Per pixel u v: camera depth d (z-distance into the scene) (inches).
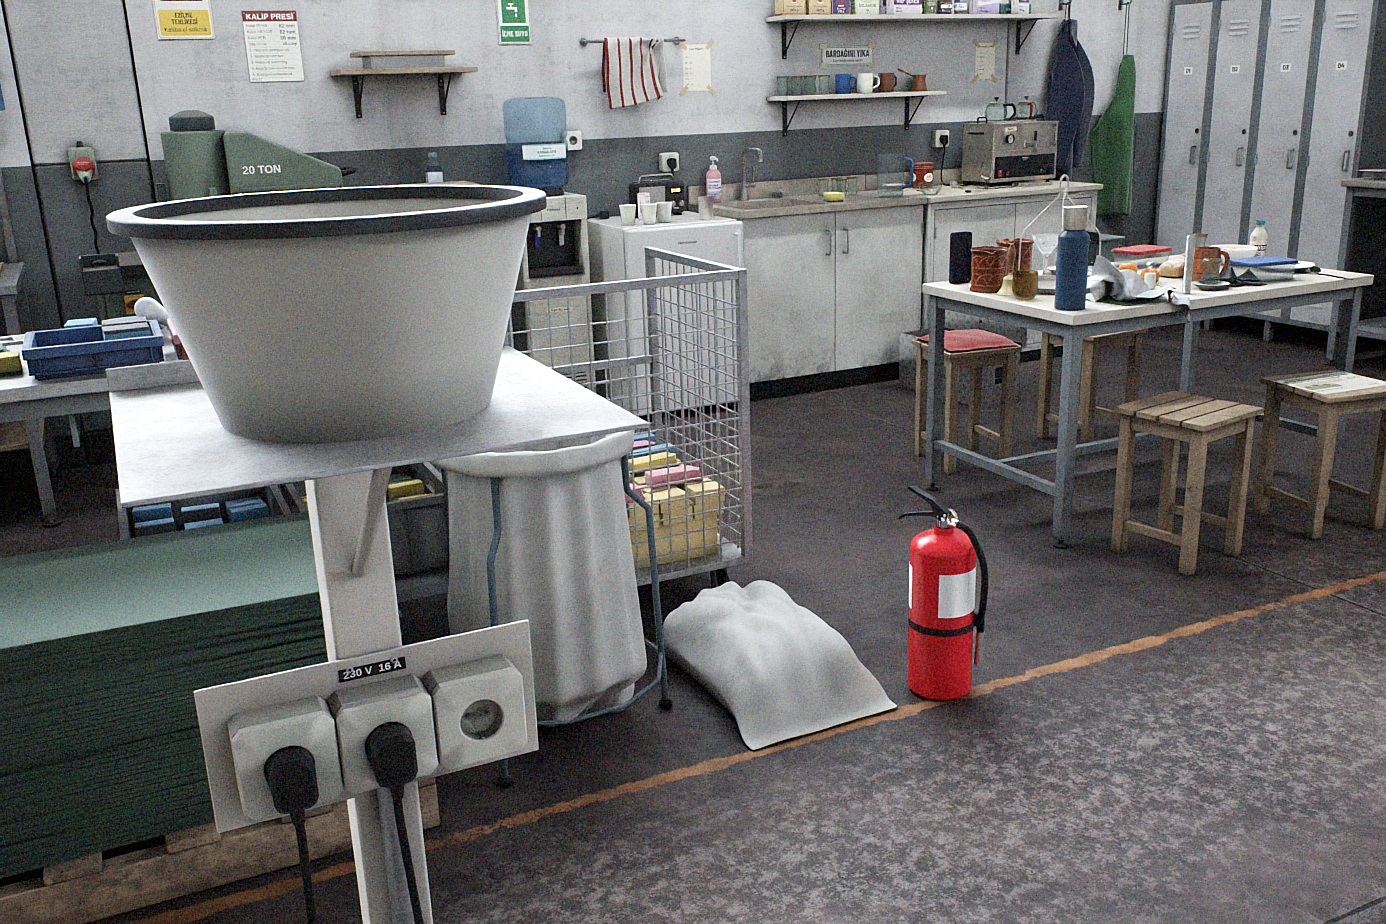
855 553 151.23
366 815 45.46
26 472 194.65
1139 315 145.32
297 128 199.30
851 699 112.69
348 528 42.42
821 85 238.68
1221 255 171.93
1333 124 239.71
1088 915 84.53
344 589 42.90
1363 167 237.11
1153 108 276.47
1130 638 126.01
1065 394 145.27
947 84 251.15
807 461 188.99
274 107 197.01
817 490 175.27
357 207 41.29
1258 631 126.68
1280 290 154.76
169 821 89.20
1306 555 146.16
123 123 188.29
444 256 32.58
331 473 31.38
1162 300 148.30
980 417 210.66
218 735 42.09
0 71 179.71
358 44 200.13
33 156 184.35
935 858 91.27
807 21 233.16
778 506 169.09
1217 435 138.65
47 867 85.95
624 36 219.14
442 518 122.30
